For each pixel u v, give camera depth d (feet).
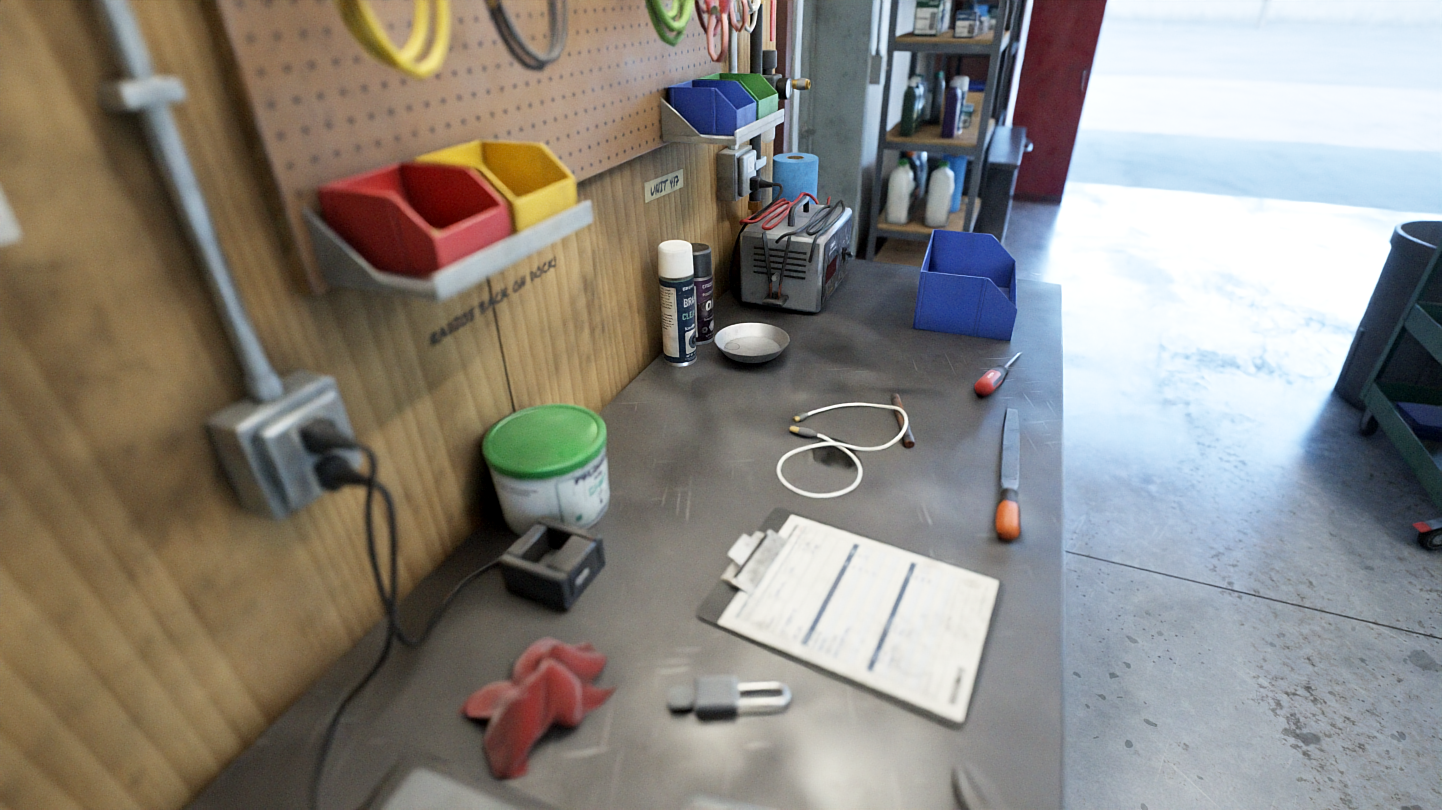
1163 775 5.018
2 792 1.646
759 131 4.103
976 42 9.110
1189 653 5.931
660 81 3.827
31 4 1.433
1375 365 8.886
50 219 1.540
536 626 2.676
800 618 2.667
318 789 2.121
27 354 1.547
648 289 4.345
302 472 2.060
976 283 4.581
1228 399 9.496
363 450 1.975
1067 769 5.081
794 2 5.969
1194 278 13.339
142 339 1.766
